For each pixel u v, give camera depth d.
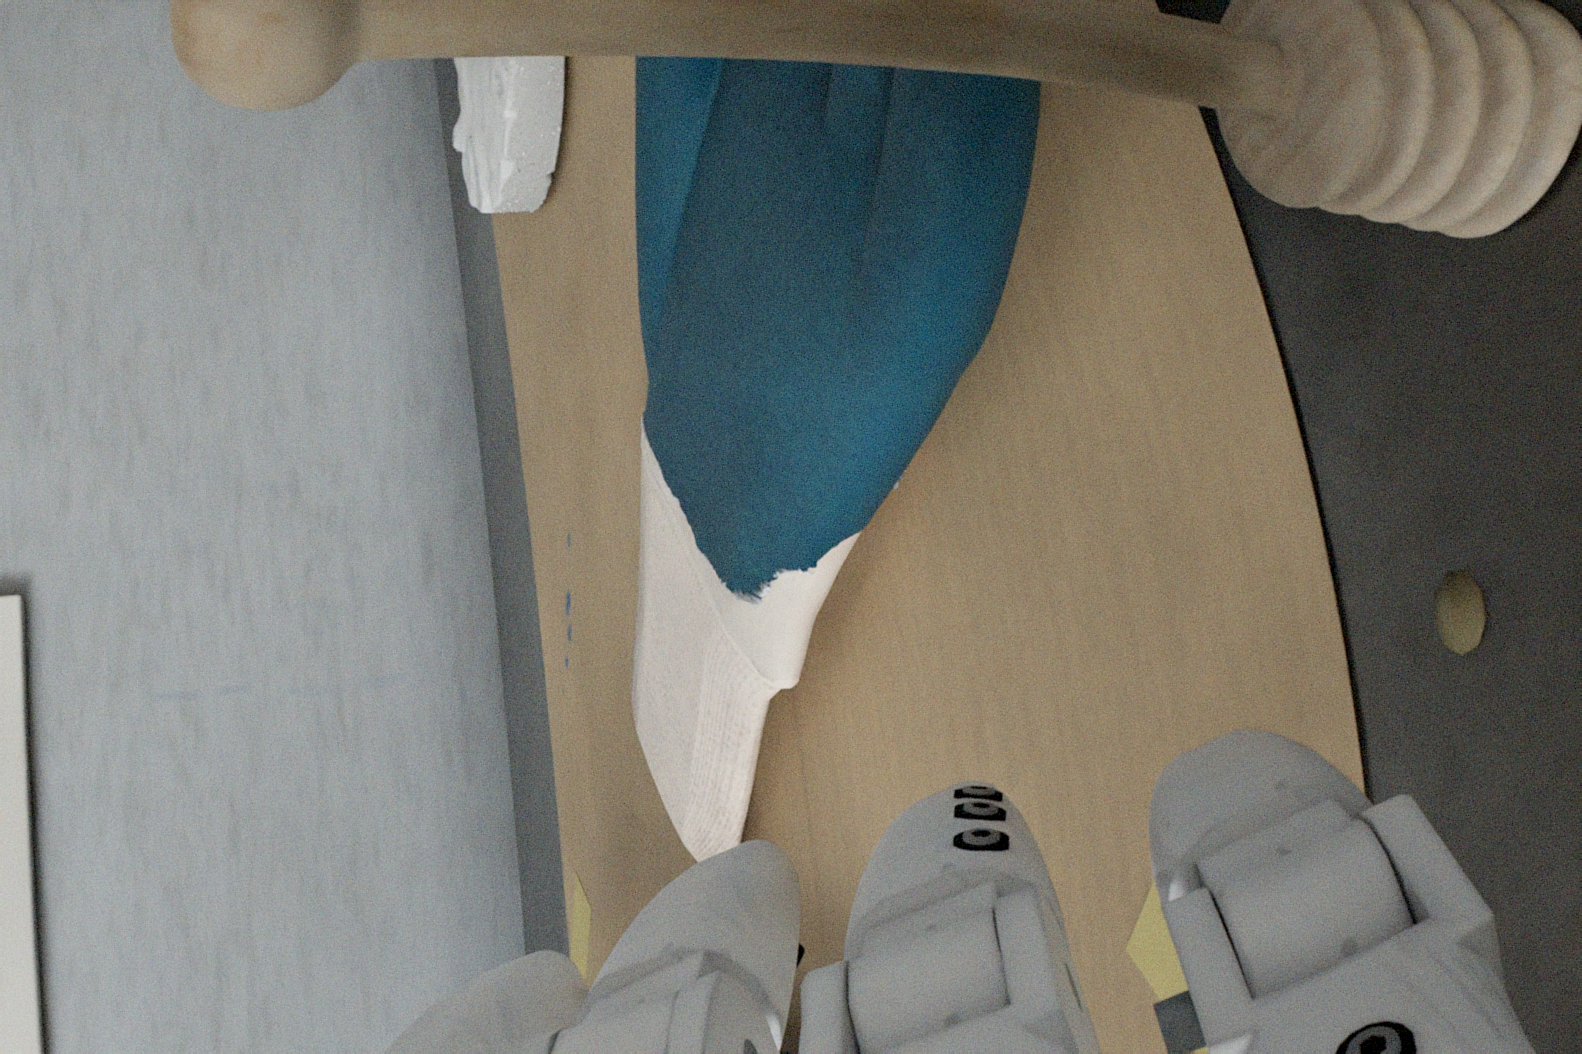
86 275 0.648
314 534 0.630
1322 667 0.112
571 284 0.422
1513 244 0.078
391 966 0.601
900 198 0.145
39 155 0.658
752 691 0.249
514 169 0.415
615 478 0.391
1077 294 0.151
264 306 0.647
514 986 0.107
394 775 0.614
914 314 0.155
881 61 0.078
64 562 0.627
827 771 0.250
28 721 0.616
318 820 0.611
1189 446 0.132
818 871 0.257
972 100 0.127
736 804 0.275
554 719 0.504
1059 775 0.167
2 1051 0.586
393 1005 0.599
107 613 0.623
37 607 0.623
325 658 0.621
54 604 0.624
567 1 0.075
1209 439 0.128
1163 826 0.068
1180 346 0.131
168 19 0.672
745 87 0.189
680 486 0.257
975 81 0.125
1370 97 0.070
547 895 0.540
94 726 0.616
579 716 0.462
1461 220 0.078
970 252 0.145
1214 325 0.124
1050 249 0.155
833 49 0.077
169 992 0.599
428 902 0.606
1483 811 0.089
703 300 0.221
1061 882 0.167
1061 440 0.160
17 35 0.670
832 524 0.203
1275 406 0.115
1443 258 0.087
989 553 0.182
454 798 0.613
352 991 0.600
